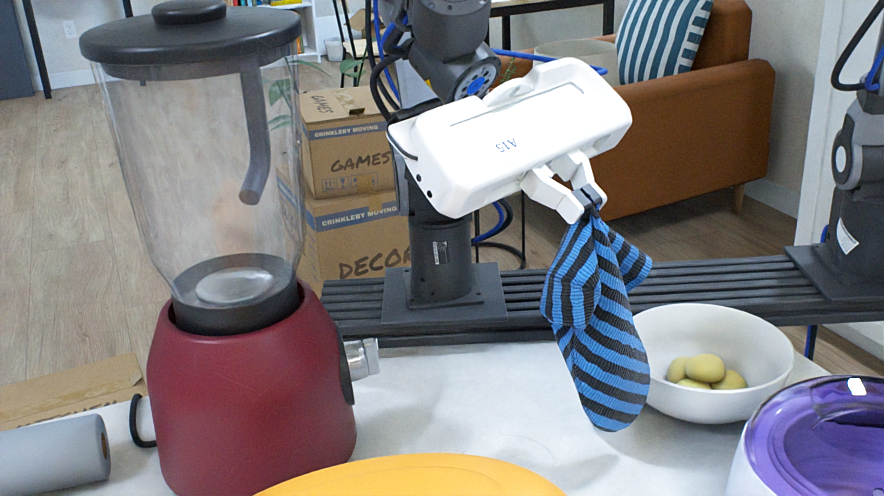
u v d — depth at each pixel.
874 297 0.879
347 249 2.766
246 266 0.729
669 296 0.911
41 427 0.712
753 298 0.899
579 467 0.717
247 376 0.638
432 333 0.901
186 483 0.675
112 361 2.273
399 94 0.940
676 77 3.052
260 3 6.206
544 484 0.507
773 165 3.477
